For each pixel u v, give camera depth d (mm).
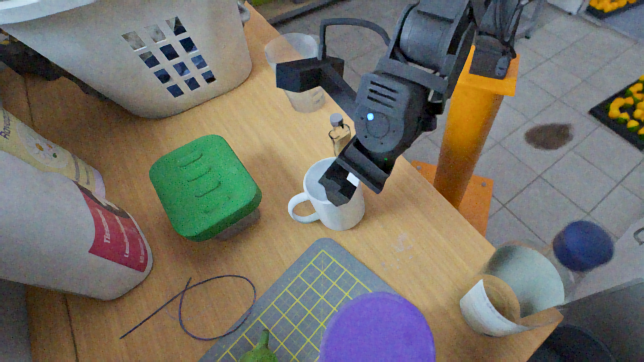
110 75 498
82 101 646
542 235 1437
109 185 531
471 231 484
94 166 553
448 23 296
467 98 833
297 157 564
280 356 388
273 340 397
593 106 1906
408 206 508
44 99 649
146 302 426
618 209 1511
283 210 504
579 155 1697
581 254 192
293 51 741
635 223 1335
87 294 388
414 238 477
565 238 198
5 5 364
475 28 316
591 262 189
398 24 309
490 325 328
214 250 467
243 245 471
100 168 551
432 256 462
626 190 1571
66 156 477
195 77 588
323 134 595
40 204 313
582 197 1549
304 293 430
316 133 597
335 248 466
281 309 418
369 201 514
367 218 496
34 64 647
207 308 422
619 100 1833
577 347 1066
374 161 374
